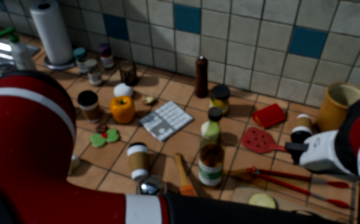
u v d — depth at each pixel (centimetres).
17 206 21.5
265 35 107.5
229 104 121.3
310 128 105.4
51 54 133.2
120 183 99.2
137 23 124.3
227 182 98.8
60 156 29.3
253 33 108.7
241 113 118.1
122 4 121.1
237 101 122.3
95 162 104.6
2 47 147.8
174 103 120.5
